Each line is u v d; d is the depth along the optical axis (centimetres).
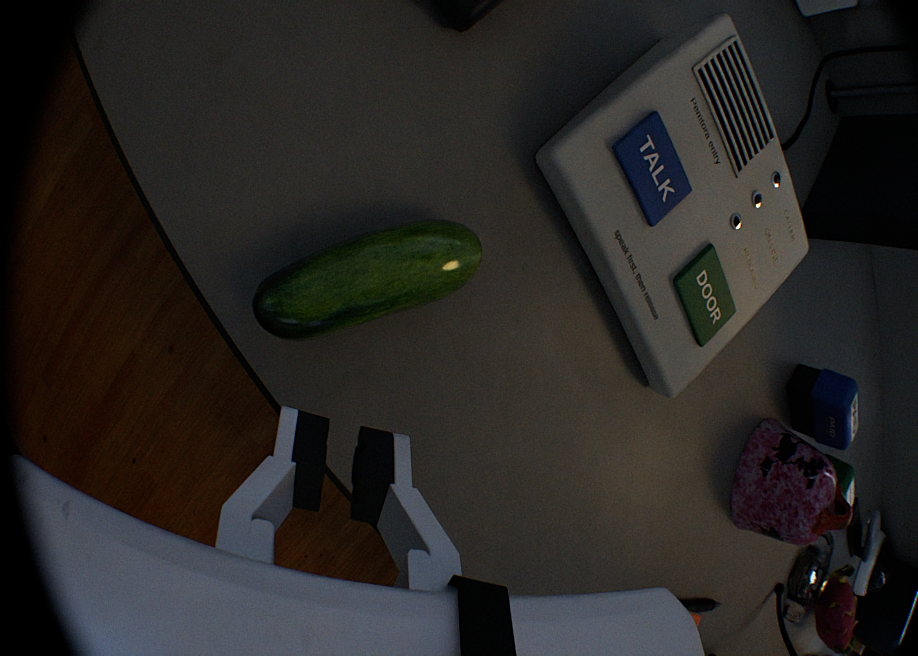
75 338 74.5
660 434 28.2
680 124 20.9
